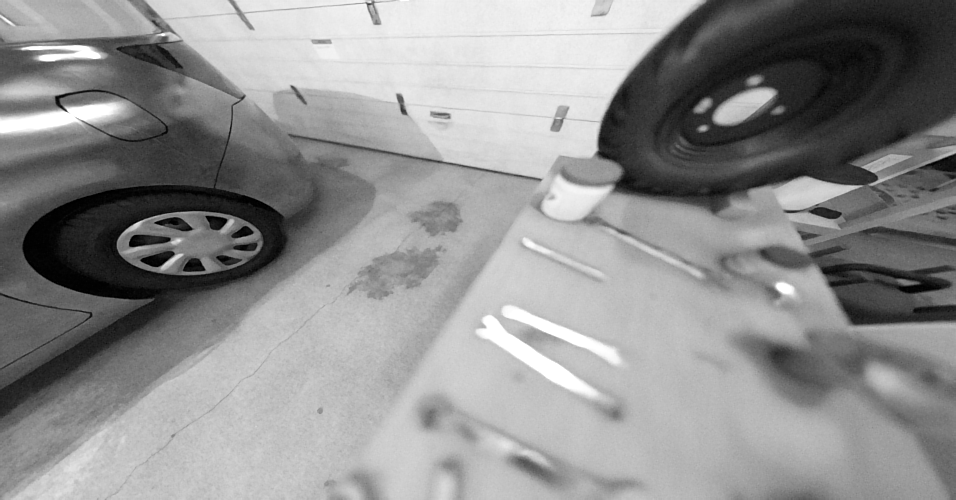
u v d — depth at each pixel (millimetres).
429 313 976
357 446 685
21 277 594
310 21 1280
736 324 246
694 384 210
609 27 853
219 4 1408
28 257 697
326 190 1704
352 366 842
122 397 802
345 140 2200
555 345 239
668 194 386
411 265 1166
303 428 720
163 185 796
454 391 214
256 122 929
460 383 218
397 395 772
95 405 788
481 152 1659
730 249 319
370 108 1699
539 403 205
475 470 177
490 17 961
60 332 704
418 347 879
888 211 582
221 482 643
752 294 270
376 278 1117
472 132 1531
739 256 285
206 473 657
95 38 601
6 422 764
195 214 855
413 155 1997
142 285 821
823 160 265
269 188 1028
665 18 783
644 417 195
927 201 530
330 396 778
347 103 1745
